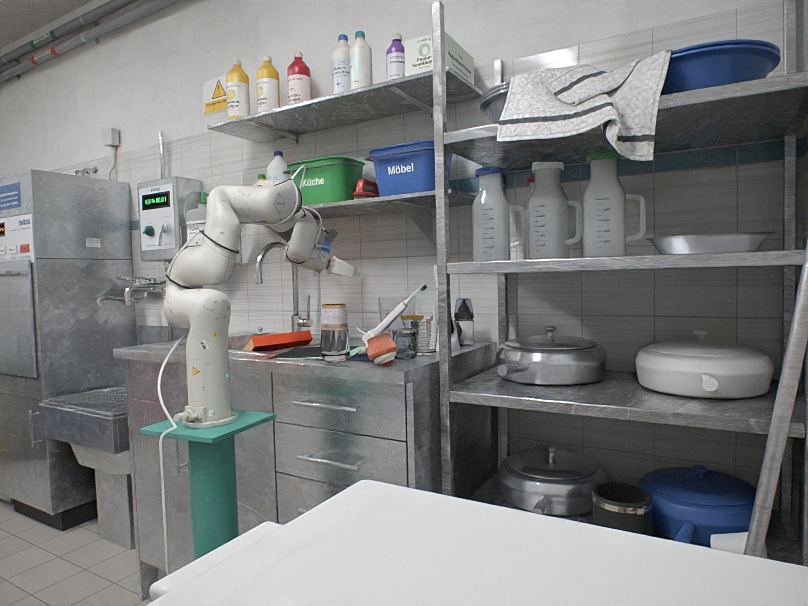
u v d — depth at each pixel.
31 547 2.297
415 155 1.628
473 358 1.587
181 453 1.728
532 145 1.355
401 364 1.345
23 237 2.371
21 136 3.249
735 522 1.177
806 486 0.982
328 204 1.732
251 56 2.244
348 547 0.344
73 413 2.163
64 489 2.433
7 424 2.551
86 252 2.519
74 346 2.473
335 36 2.021
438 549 0.338
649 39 1.475
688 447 1.483
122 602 1.887
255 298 2.298
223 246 1.253
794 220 1.310
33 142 3.180
